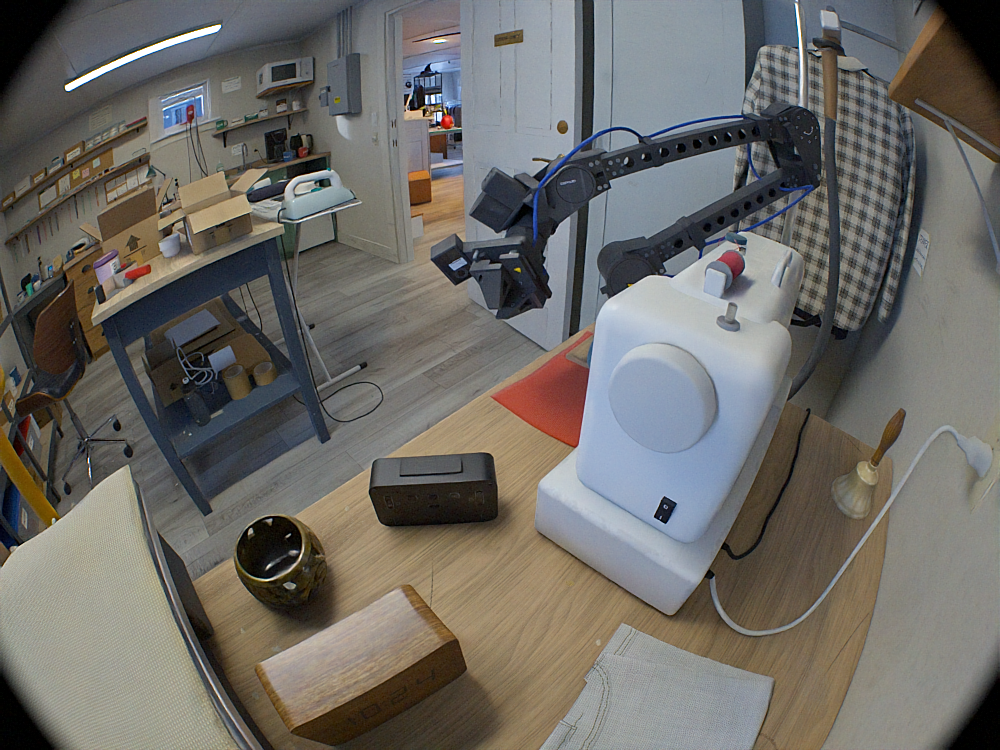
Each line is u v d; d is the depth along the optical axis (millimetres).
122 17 597
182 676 147
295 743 235
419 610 271
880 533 377
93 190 1952
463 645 341
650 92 1086
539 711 286
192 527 1260
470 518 450
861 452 503
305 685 212
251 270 1160
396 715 276
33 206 1399
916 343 520
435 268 3114
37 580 138
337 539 431
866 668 222
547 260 1936
